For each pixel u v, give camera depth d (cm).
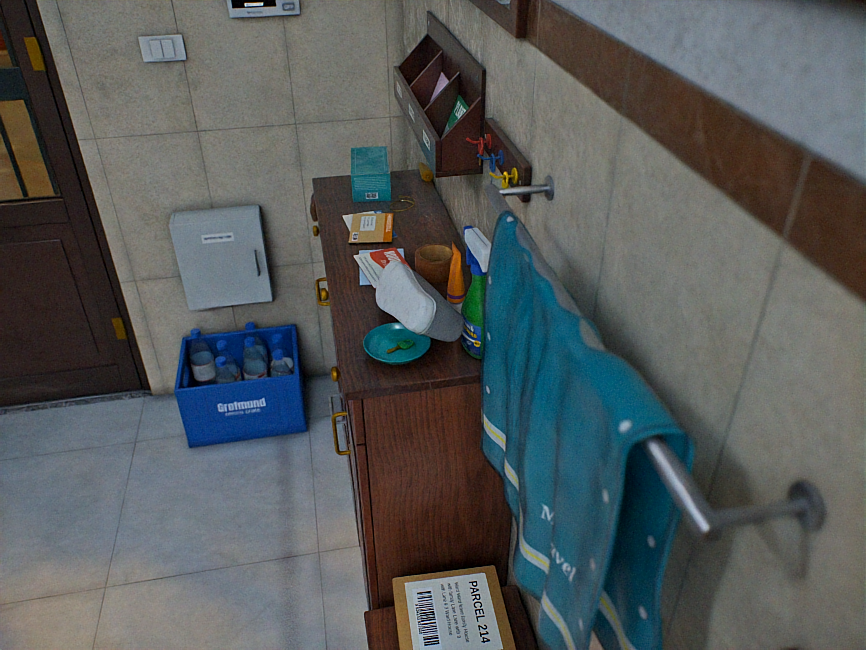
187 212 235.1
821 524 53.8
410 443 134.2
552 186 102.6
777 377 57.0
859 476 49.3
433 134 139.1
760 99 55.5
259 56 214.3
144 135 220.4
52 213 231.8
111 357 266.4
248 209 236.5
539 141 106.6
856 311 47.8
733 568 66.9
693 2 63.0
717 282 63.9
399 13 215.2
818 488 53.7
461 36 146.2
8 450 250.1
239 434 251.0
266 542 216.5
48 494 233.2
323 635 191.2
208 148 226.3
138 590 203.2
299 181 238.0
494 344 104.5
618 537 79.1
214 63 212.9
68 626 194.2
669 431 59.4
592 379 66.9
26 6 199.3
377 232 170.6
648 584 71.7
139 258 242.1
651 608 72.4
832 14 47.2
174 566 209.7
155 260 243.6
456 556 155.2
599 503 69.9
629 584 75.7
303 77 220.0
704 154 63.6
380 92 227.0
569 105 93.3
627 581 76.1
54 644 189.9
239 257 238.4
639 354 81.4
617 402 63.8
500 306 99.1
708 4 60.8
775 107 53.9
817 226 50.5
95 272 245.6
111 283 250.4
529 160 112.3
